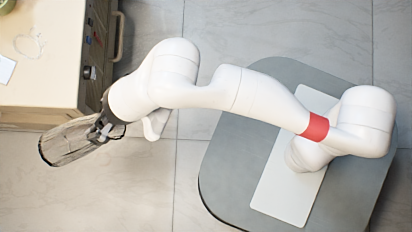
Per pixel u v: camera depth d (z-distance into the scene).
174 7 2.161
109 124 1.197
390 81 2.120
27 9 1.586
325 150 1.297
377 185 1.778
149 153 2.096
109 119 1.179
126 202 2.076
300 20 2.151
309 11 2.155
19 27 1.580
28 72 1.564
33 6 1.587
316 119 1.037
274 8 2.157
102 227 2.066
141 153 2.097
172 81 0.986
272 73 1.823
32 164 2.095
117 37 2.149
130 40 2.147
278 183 1.772
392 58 2.131
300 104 1.040
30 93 1.557
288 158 1.692
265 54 2.136
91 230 2.065
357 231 1.762
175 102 1.000
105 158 2.096
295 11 2.155
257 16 2.154
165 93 0.988
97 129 1.245
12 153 2.101
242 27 2.149
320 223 1.766
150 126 1.158
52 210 2.074
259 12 2.156
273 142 1.797
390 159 1.787
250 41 2.143
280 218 1.759
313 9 2.156
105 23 1.910
